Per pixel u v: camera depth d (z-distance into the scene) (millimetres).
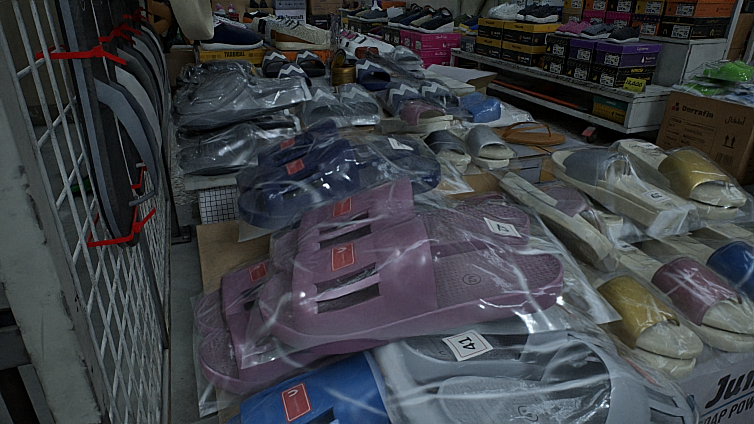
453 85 1633
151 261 791
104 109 472
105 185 453
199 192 944
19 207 284
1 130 266
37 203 291
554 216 716
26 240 292
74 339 327
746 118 1809
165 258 1109
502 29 2963
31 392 937
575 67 2448
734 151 1868
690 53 2172
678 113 2055
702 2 2102
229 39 2120
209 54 2114
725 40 2221
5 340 312
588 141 2400
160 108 762
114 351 484
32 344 319
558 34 2558
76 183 1738
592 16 2639
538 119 2827
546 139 1320
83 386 343
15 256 294
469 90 1615
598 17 2603
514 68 2887
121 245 504
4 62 274
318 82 1667
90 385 345
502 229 479
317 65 1848
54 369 331
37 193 294
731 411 706
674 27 2216
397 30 4015
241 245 809
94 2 529
